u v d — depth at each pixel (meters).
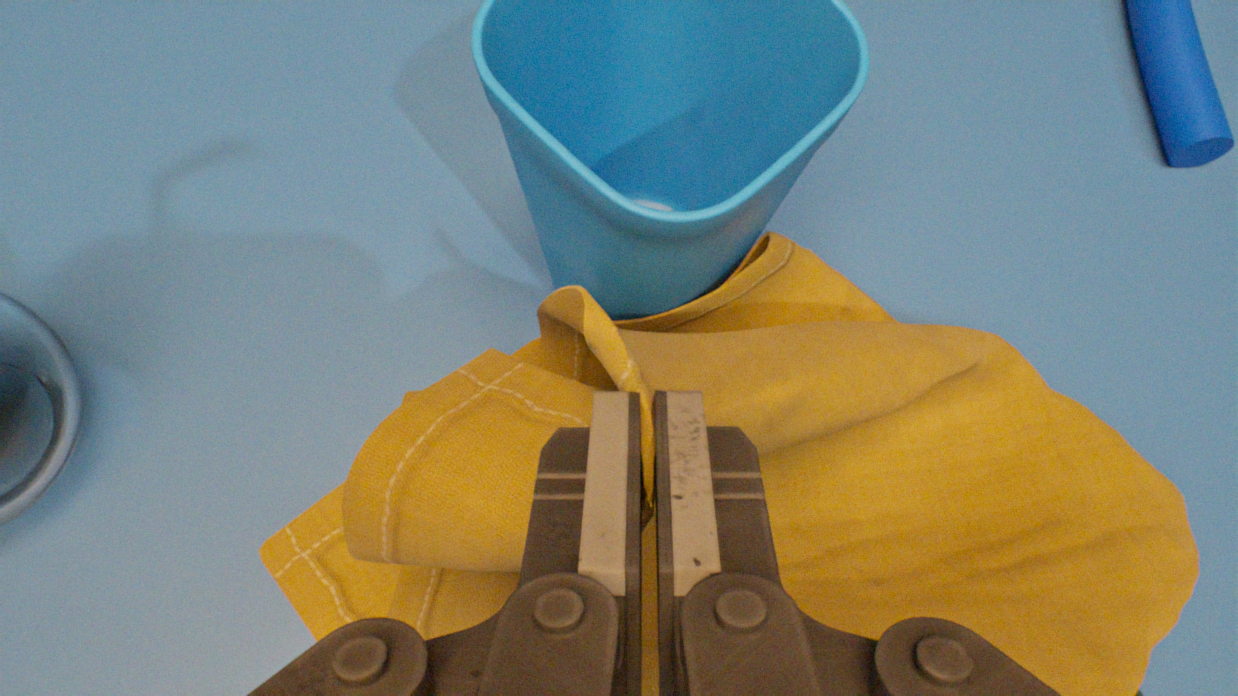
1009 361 0.227
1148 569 0.194
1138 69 0.288
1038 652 0.178
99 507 0.221
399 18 0.277
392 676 0.079
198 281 0.243
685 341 0.181
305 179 0.256
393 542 0.154
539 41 0.179
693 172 0.238
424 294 0.246
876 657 0.080
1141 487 0.212
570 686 0.078
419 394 0.155
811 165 0.268
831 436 0.233
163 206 0.250
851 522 0.220
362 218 0.253
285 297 0.243
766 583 0.088
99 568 0.216
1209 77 0.267
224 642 0.212
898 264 0.258
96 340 0.236
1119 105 0.282
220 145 0.258
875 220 0.262
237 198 0.253
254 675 0.210
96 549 0.217
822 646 0.087
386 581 0.217
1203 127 0.261
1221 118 0.261
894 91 0.279
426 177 0.259
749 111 0.203
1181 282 0.261
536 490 0.109
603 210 0.153
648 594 0.194
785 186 0.173
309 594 0.215
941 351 0.198
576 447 0.116
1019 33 0.290
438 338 0.242
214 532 0.220
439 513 0.143
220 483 0.225
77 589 0.214
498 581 0.205
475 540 0.141
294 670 0.080
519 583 0.095
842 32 0.165
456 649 0.088
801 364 0.158
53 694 0.206
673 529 0.097
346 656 0.079
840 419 0.168
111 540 0.218
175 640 0.211
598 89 0.210
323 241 0.249
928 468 0.230
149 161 0.255
